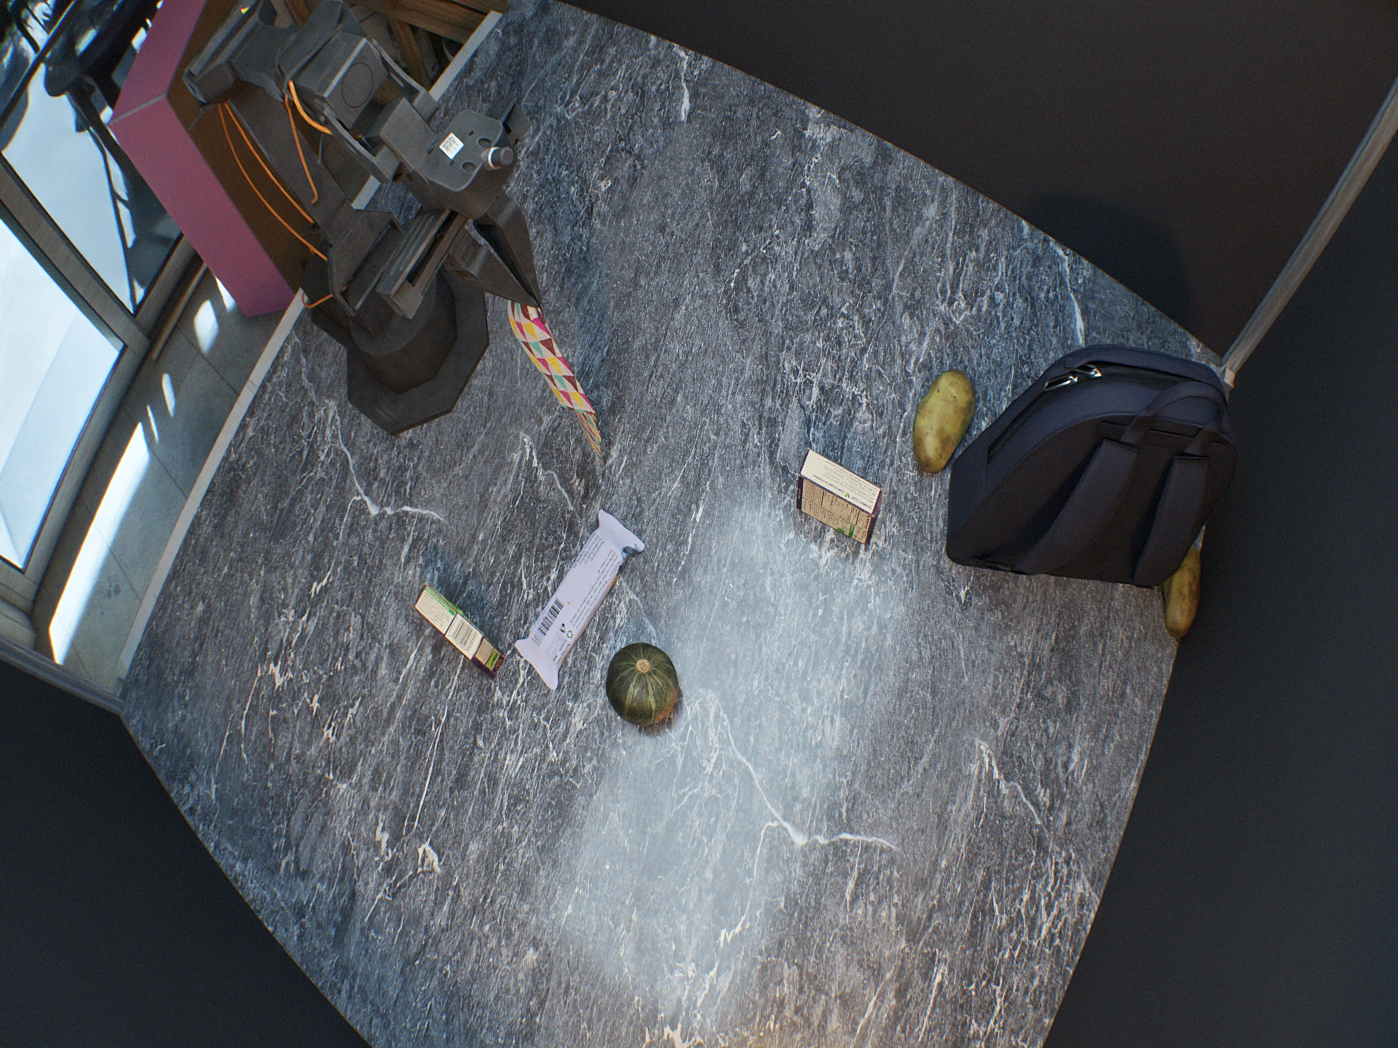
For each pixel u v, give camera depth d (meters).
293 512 0.923
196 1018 0.504
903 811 0.771
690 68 1.080
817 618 0.837
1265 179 0.661
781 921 0.748
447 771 0.816
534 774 0.810
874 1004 0.714
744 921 0.751
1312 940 0.332
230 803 0.815
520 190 1.037
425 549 0.893
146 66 1.443
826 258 0.966
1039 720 0.784
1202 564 0.795
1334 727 0.402
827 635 0.831
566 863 0.780
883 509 0.866
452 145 0.462
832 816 0.776
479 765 0.816
